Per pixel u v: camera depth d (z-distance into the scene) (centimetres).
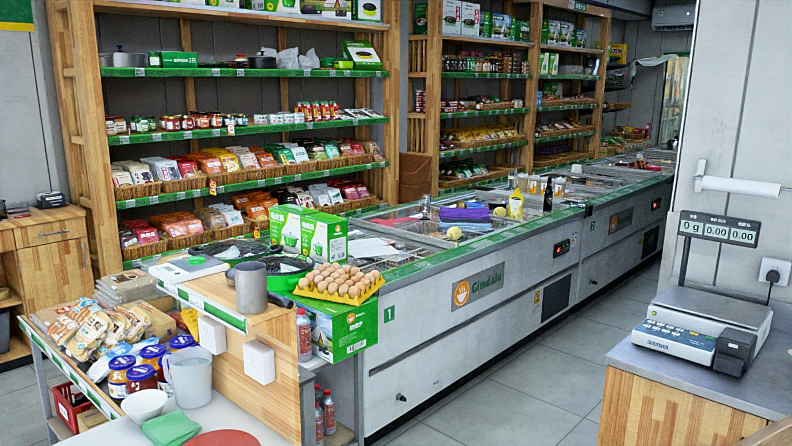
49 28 334.9
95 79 317.6
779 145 184.4
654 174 519.8
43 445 260.8
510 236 314.5
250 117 453.5
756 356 173.4
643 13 894.6
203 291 135.7
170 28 392.4
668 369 165.8
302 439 210.7
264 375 135.3
